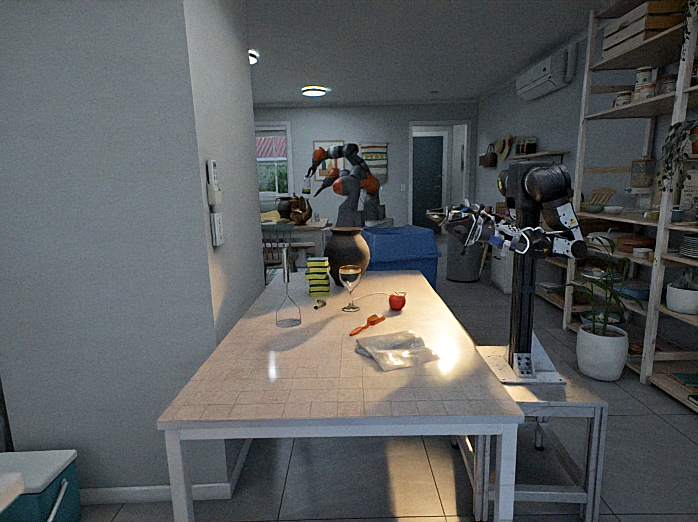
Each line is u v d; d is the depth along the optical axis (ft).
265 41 12.270
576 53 12.663
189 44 4.244
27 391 4.901
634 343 8.765
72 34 4.166
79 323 4.747
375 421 2.829
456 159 26.640
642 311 7.766
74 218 4.516
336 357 3.779
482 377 3.345
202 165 4.510
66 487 4.673
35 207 4.490
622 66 9.105
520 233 3.945
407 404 2.969
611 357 7.682
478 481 4.571
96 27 4.155
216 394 3.175
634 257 8.059
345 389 3.199
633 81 10.268
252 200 6.815
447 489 5.231
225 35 5.537
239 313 5.852
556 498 4.567
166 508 5.050
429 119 22.177
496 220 5.415
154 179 4.443
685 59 6.683
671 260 7.320
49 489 4.414
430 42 12.705
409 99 21.655
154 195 4.476
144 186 4.457
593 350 7.804
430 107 22.060
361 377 3.387
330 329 4.491
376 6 9.987
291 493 5.222
